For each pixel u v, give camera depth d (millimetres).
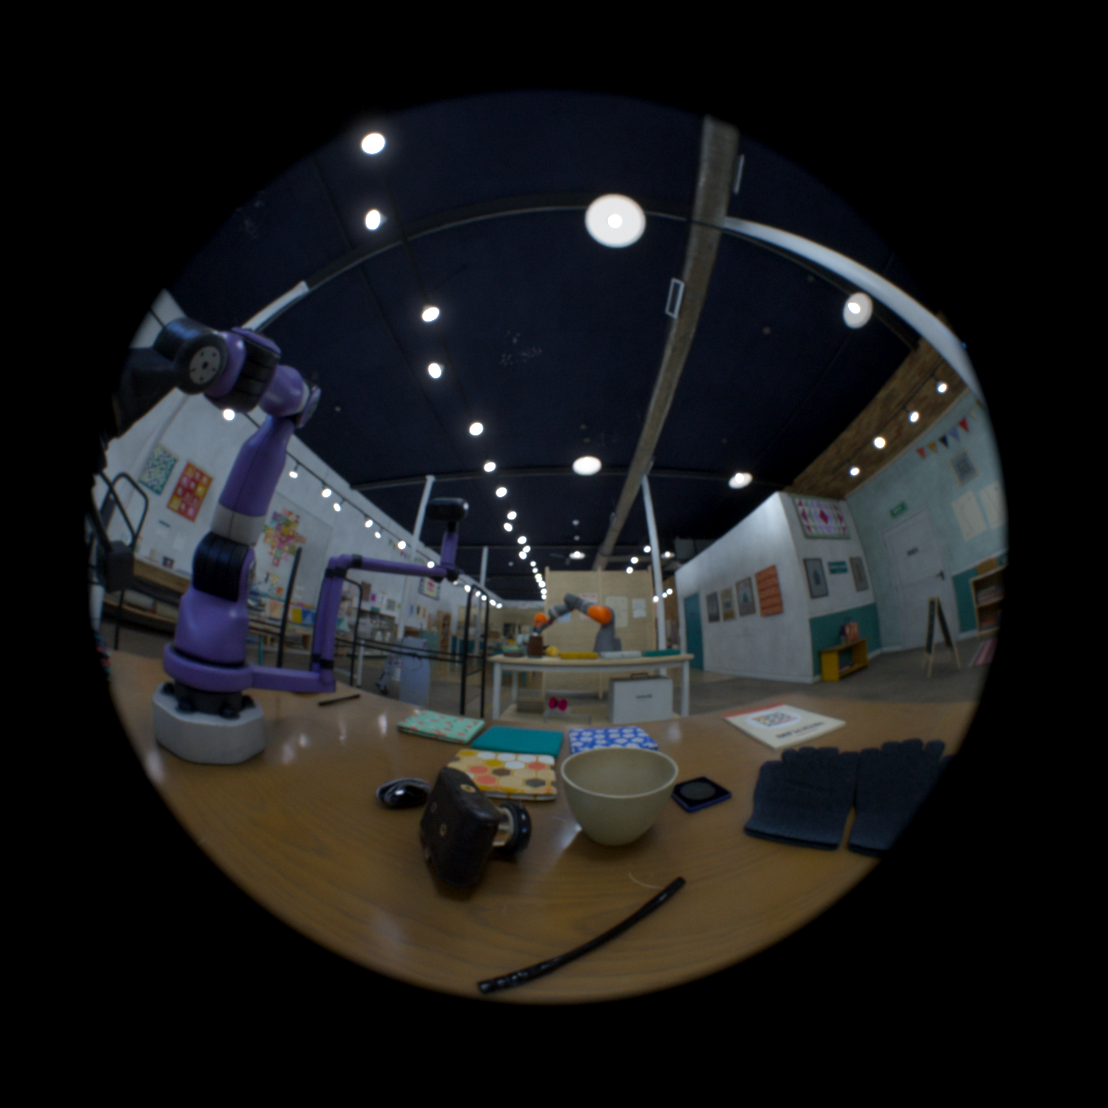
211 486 1894
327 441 3890
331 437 3810
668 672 5799
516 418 3832
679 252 1337
